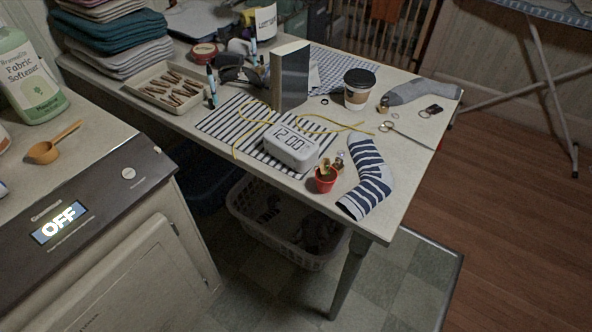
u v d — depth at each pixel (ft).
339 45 7.807
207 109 2.841
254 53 3.248
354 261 2.663
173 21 3.833
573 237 5.127
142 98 2.939
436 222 5.329
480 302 4.406
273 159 2.397
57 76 3.620
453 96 2.960
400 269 4.749
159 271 2.596
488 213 5.459
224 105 2.866
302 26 5.535
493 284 4.585
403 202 2.138
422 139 2.581
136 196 2.045
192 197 4.667
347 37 8.889
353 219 2.042
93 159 2.044
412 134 2.623
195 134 2.606
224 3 5.340
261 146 2.495
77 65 3.381
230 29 3.884
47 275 1.694
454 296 4.466
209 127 2.651
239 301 4.409
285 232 5.167
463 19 6.534
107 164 2.040
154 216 2.387
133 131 2.239
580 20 4.513
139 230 2.301
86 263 2.080
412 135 2.614
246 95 2.976
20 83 2.061
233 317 4.260
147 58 3.233
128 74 3.120
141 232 2.290
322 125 2.695
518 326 4.180
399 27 8.606
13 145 2.133
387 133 2.629
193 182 5.889
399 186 2.235
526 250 4.966
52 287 1.924
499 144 6.692
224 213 5.431
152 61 3.284
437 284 4.588
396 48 8.325
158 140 5.425
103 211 1.926
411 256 4.896
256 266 4.771
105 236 2.124
